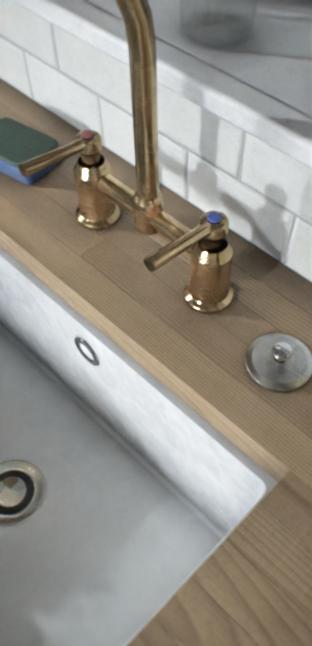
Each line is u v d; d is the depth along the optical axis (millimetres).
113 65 686
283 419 568
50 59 774
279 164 591
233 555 494
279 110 537
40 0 663
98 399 809
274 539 502
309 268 652
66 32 713
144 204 616
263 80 565
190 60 586
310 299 653
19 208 740
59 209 738
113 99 726
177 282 668
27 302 782
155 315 641
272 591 478
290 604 472
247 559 493
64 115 832
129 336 625
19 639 692
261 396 583
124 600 716
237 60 586
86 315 679
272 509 517
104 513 778
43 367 908
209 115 621
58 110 835
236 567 489
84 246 701
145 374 645
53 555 747
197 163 683
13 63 848
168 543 755
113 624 701
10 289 803
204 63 584
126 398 722
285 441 554
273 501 521
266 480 575
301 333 627
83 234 713
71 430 848
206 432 605
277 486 529
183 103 639
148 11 462
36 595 720
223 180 668
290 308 646
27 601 716
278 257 680
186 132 664
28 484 801
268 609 470
